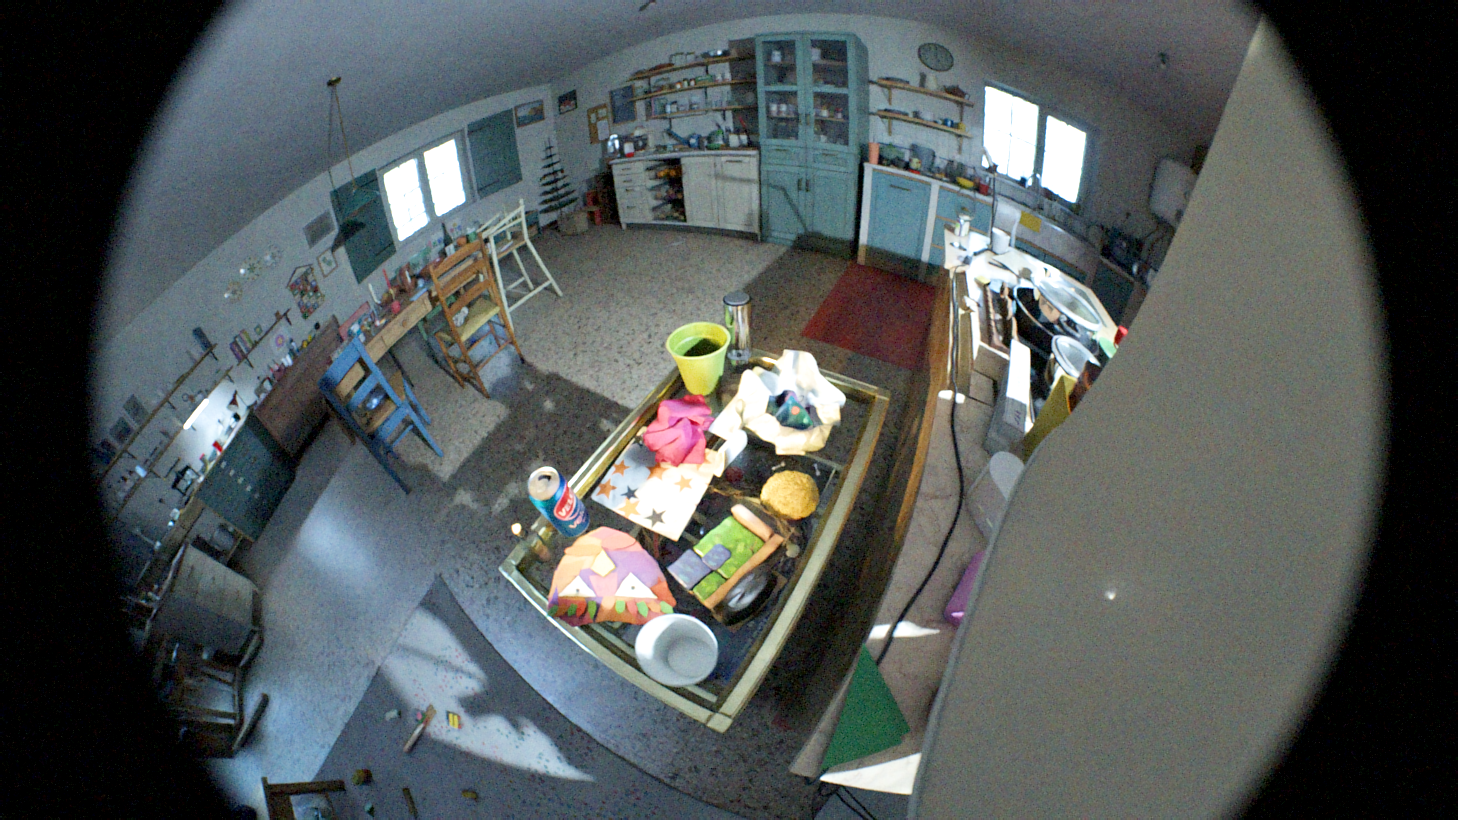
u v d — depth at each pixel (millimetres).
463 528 1200
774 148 2386
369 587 822
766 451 985
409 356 2324
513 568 464
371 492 1251
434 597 918
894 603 305
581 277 2846
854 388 733
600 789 492
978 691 52
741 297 676
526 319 2425
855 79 1648
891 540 561
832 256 2865
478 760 431
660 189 3371
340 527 1006
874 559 657
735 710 327
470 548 1135
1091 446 62
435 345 2372
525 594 432
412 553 1048
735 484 823
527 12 772
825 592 1065
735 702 337
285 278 906
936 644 261
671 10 1438
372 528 1079
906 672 245
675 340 708
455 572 1037
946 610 280
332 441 1543
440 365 2127
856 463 601
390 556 997
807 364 696
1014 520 94
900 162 2071
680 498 572
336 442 1536
